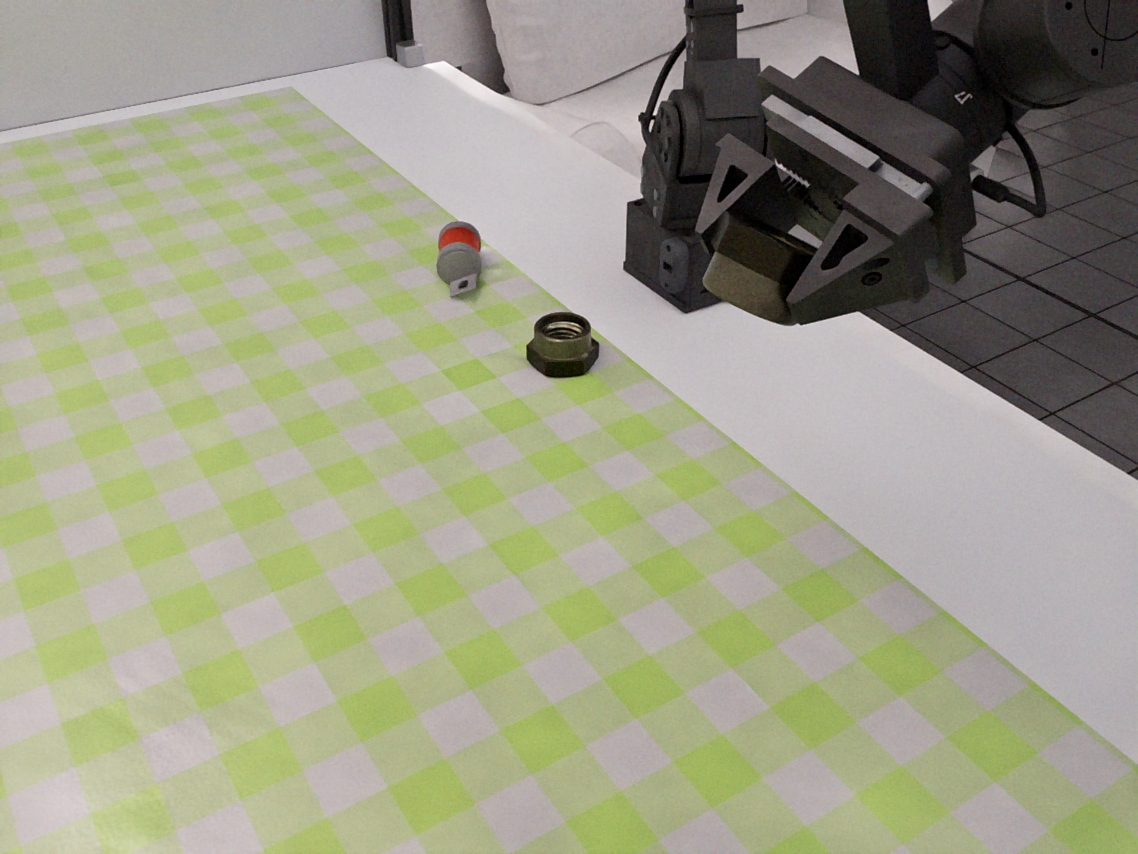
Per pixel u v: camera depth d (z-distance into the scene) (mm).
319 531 728
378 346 911
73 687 623
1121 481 774
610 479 771
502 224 1093
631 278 1004
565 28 2206
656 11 2347
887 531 728
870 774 576
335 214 1110
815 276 442
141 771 578
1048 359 2337
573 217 1105
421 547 716
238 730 599
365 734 597
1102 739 593
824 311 454
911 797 565
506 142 1261
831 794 566
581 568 700
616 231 1080
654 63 2398
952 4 472
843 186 445
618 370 881
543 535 725
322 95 1384
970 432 816
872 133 440
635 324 940
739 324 939
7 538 723
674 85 2306
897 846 542
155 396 854
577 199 1139
